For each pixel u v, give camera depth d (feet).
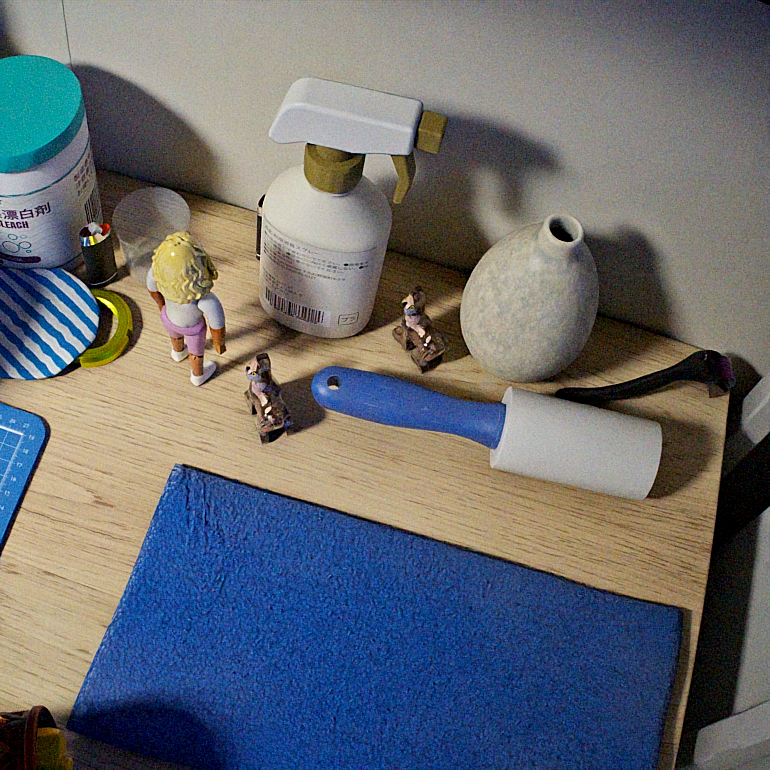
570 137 1.874
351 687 1.837
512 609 1.940
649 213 1.989
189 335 1.948
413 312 2.113
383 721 1.810
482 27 1.700
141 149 2.265
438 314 2.265
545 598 1.961
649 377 2.185
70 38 1.988
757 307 2.134
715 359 2.214
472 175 2.050
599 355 2.265
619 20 1.595
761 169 1.782
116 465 2.014
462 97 1.866
